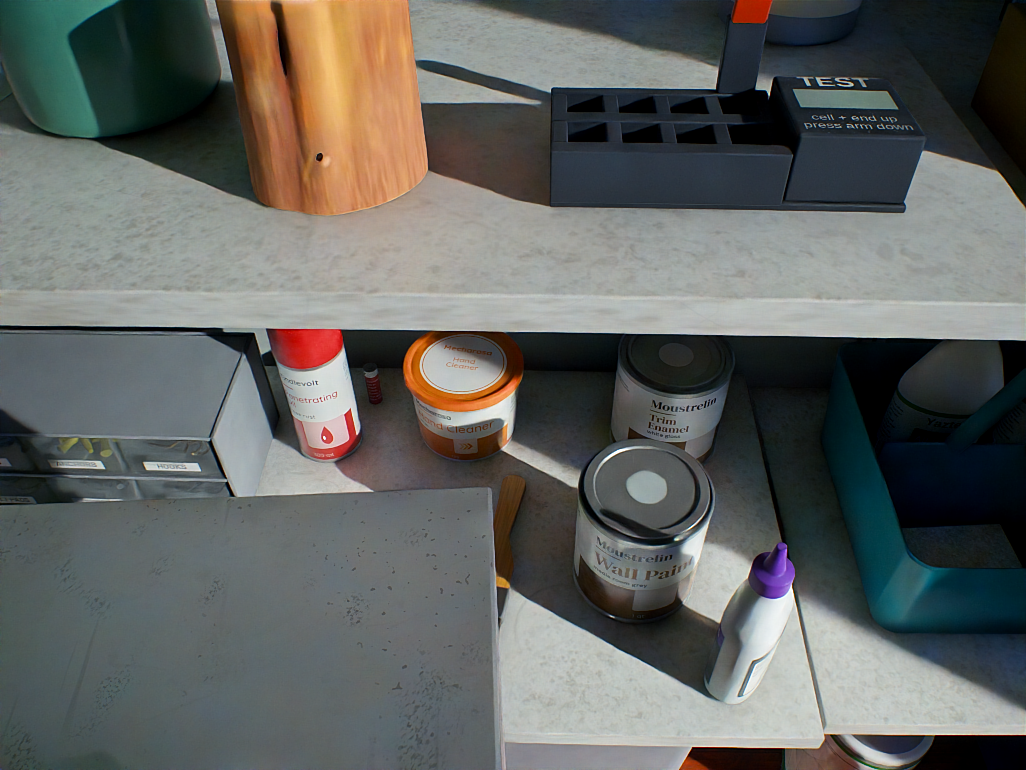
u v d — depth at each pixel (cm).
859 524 74.7
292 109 34.2
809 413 90.2
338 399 78.3
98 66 39.7
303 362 73.5
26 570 34.4
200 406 72.6
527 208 37.8
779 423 89.2
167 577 34.2
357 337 91.6
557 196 37.1
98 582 34.0
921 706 66.9
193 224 37.2
